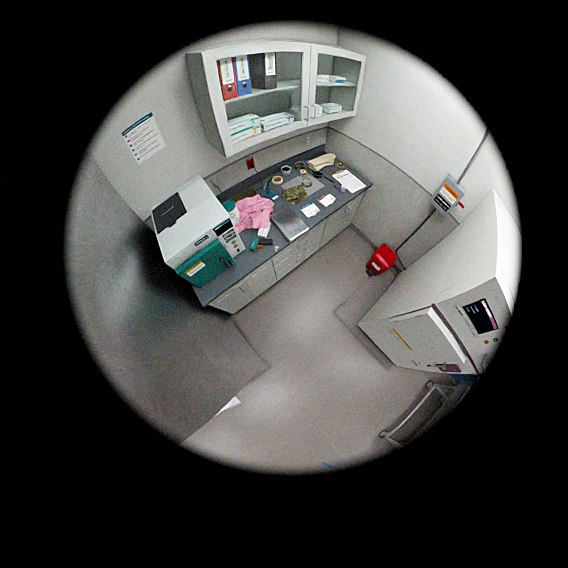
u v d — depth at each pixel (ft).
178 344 1.906
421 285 3.311
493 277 1.010
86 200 1.073
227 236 3.331
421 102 2.279
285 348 5.687
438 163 3.050
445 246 3.486
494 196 1.709
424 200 4.102
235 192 4.955
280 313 6.292
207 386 1.696
